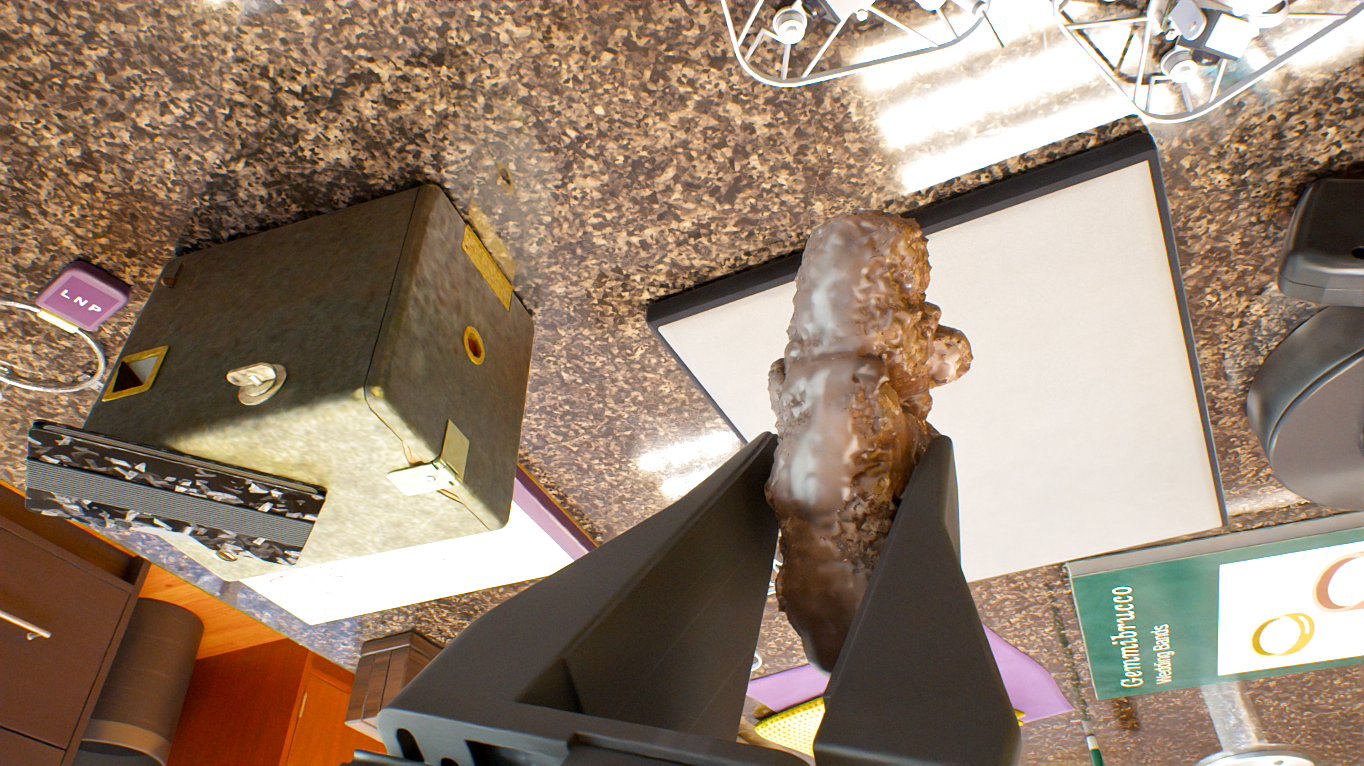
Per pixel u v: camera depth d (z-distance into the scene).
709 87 0.359
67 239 0.414
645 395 0.495
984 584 0.647
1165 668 0.722
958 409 0.480
